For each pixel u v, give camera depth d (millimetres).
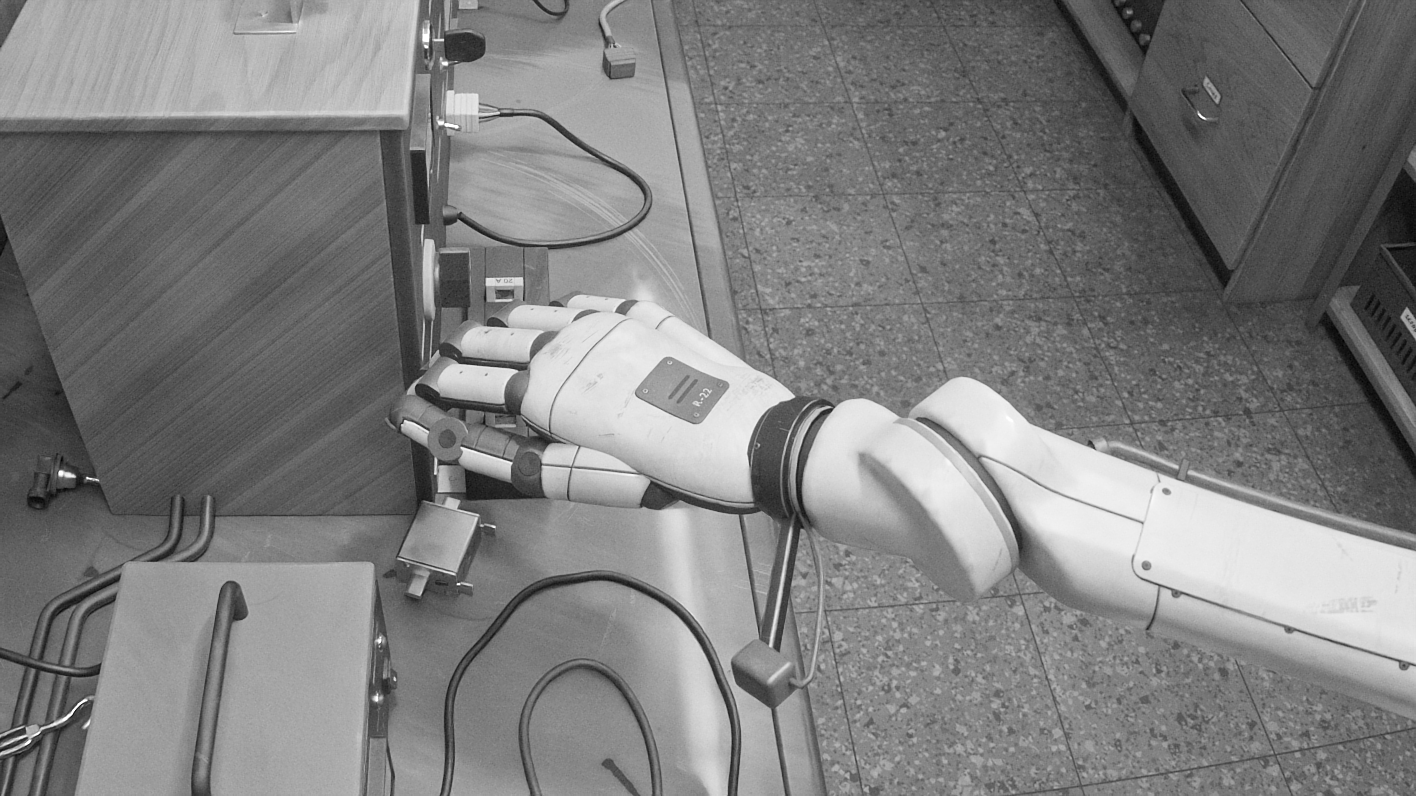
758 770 736
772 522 887
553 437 638
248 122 646
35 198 671
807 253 2332
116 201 676
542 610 820
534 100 1271
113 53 679
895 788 1527
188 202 681
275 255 710
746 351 2131
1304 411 2059
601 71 1317
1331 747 1562
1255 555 490
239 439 810
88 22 702
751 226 2384
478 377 668
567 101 1273
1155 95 2501
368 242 709
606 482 622
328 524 864
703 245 1115
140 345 748
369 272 724
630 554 859
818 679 1651
